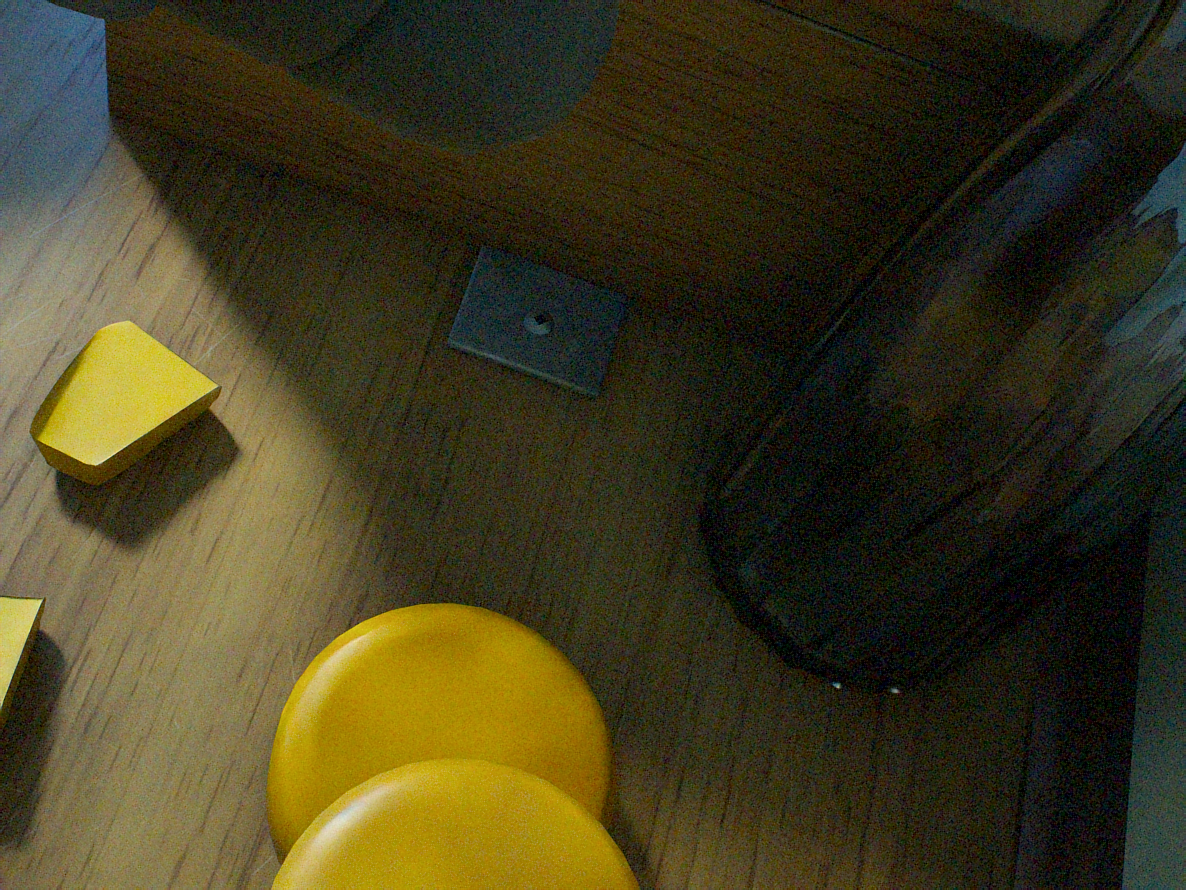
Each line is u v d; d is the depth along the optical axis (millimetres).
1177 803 322
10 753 320
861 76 322
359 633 322
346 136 380
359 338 383
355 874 271
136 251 380
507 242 399
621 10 324
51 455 343
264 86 372
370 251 396
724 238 377
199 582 346
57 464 345
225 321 377
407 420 376
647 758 352
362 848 273
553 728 321
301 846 274
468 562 363
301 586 351
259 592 348
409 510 366
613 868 283
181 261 381
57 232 377
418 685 318
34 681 327
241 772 329
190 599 343
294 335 380
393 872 272
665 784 350
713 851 346
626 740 353
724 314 402
